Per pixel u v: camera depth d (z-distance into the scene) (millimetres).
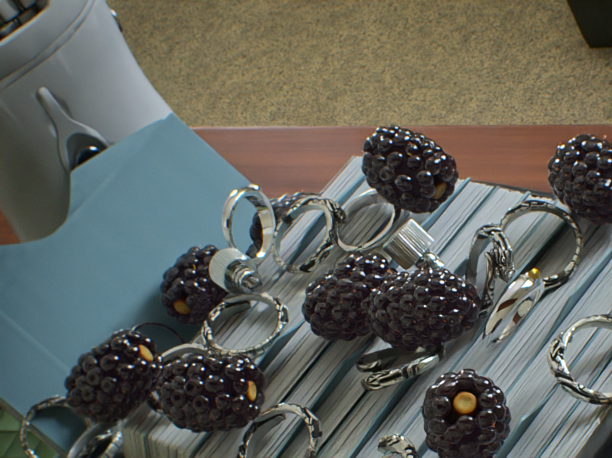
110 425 515
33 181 572
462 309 416
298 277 474
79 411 452
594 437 399
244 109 2057
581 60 1888
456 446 390
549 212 436
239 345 465
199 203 555
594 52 1889
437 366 430
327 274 440
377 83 1995
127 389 447
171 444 451
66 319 532
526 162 586
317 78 2044
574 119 1829
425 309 415
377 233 474
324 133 637
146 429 459
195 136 558
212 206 556
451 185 463
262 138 649
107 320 537
